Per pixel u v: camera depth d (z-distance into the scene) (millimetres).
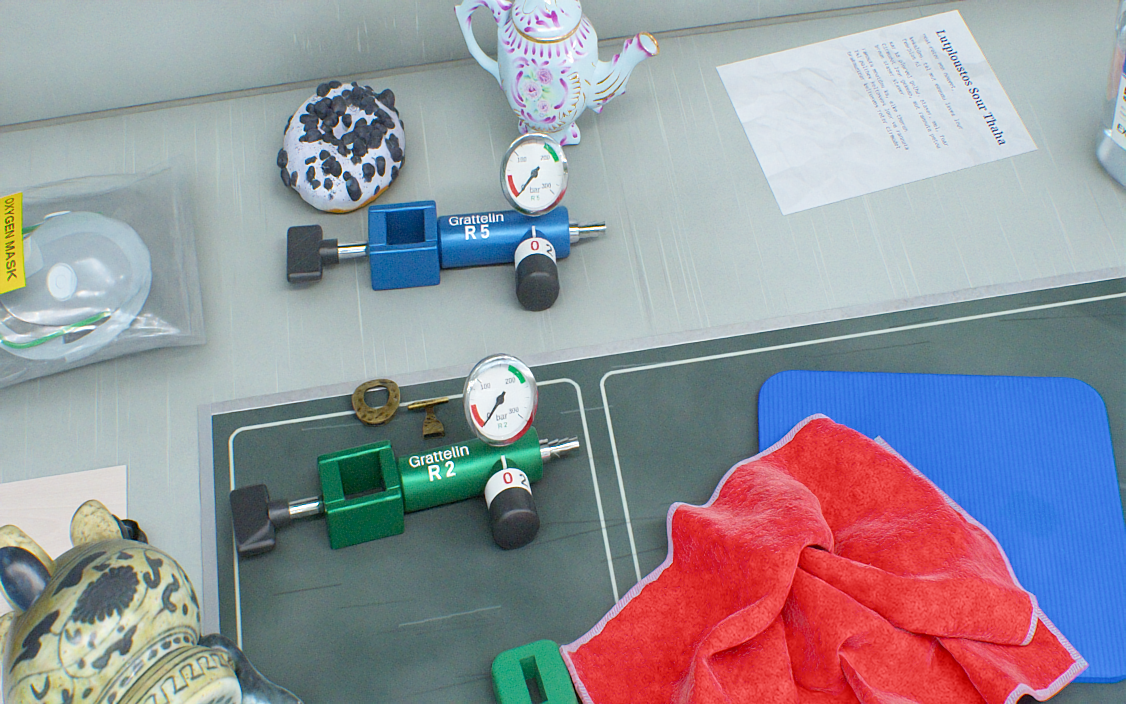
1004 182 1256
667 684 1031
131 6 1266
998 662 1015
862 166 1266
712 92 1312
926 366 1163
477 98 1312
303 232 1215
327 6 1291
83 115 1306
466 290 1207
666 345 1176
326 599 1070
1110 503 1094
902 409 1138
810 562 1027
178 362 1176
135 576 946
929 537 1039
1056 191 1251
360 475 1105
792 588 1027
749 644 1031
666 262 1218
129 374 1171
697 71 1325
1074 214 1238
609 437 1135
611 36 1342
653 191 1256
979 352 1169
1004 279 1205
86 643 925
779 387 1149
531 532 1080
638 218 1242
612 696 1027
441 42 1322
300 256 1202
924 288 1201
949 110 1297
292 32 1298
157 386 1165
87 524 1002
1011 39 1341
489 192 1258
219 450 1134
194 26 1283
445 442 1135
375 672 1041
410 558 1086
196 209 1254
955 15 1356
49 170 1279
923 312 1189
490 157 1278
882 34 1345
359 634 1056
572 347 1177
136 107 1310
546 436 1136
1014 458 1114
